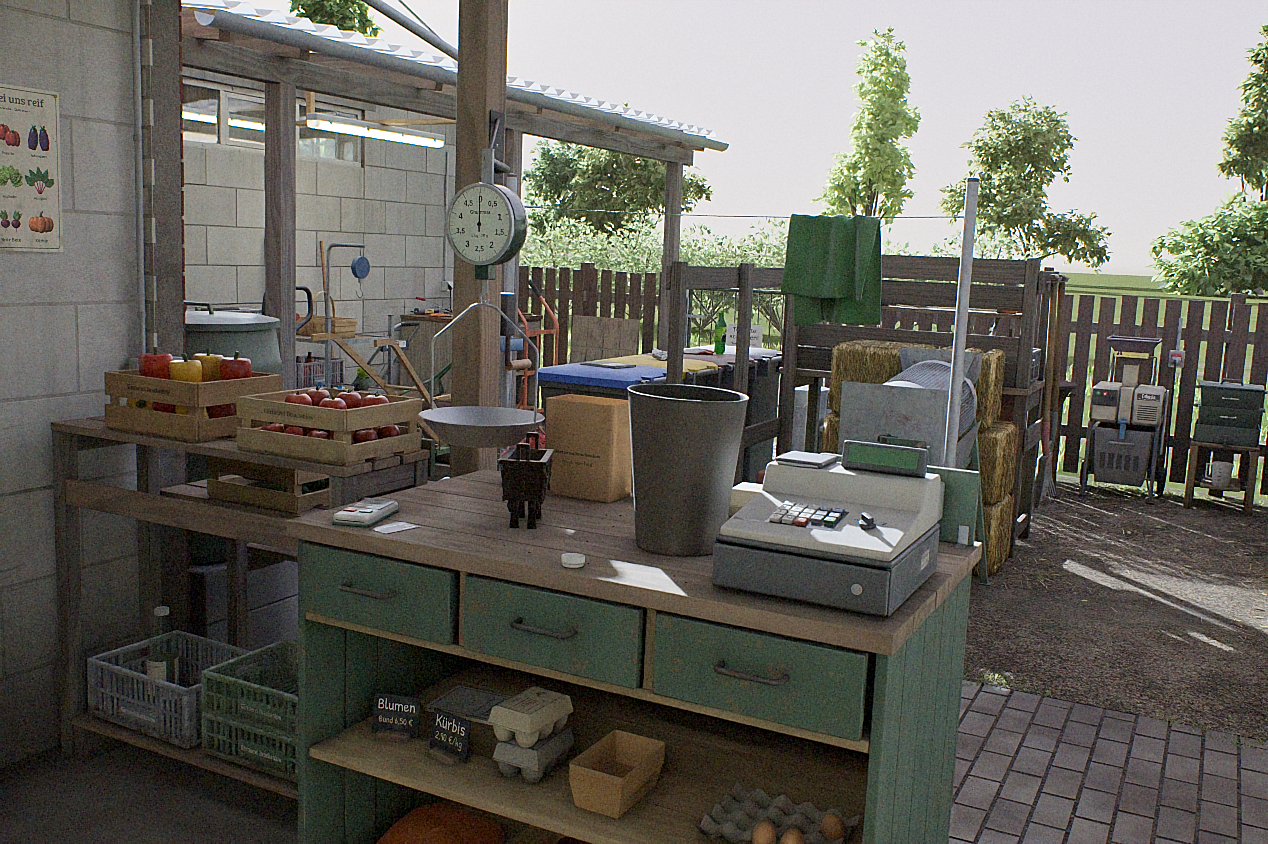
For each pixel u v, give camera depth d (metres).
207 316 3.870
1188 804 3.217
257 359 3.873
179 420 2.885
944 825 2.361
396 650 2.613
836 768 2.385
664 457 2.112
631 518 2.437
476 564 2.096
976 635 4.607
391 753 2.369
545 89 6.972
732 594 1.923
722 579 1.924
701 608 1.894
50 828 2.835
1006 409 7.491
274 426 2.810
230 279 7.567
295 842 2.817
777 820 2.128
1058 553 5.983
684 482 2.107
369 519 2.270
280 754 2.871
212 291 7.444
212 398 2.895
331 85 5.585
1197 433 7.230
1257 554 6.138
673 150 8.965
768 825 2.020
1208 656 4.468
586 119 7.931
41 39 3.019
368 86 5.818
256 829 2.871
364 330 8.789
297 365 6.878
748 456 6.413
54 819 2.878
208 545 3.847
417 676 2.694
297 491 3.213
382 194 8.814
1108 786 3.310
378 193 8.773
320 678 2.394
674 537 2.137
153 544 3.384
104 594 3.372
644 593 1.940
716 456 2.099
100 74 3.184
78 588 3.173
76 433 3.054
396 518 2.351
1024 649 4.460
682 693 1.927
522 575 2.051
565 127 7.523
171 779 3.114
